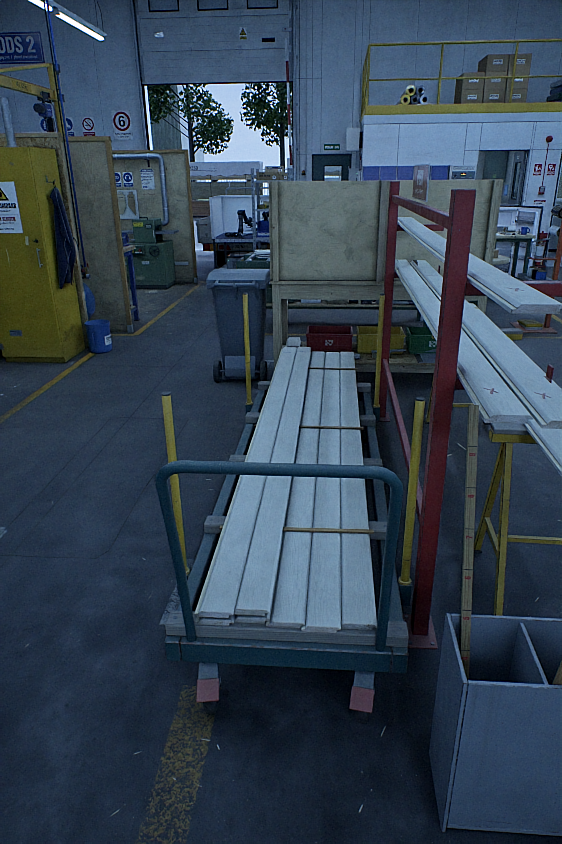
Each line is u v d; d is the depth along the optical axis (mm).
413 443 1848
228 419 4274
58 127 10654
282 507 2351
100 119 13216
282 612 1832
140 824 1607
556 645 1585
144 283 9186
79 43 12655
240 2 12079
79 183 6091
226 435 4011
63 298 5548
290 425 3121
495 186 4130
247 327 3493
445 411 1876
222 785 1708
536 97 12390
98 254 6367
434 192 4220
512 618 1564
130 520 3029
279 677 2074
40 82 13014
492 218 4214
